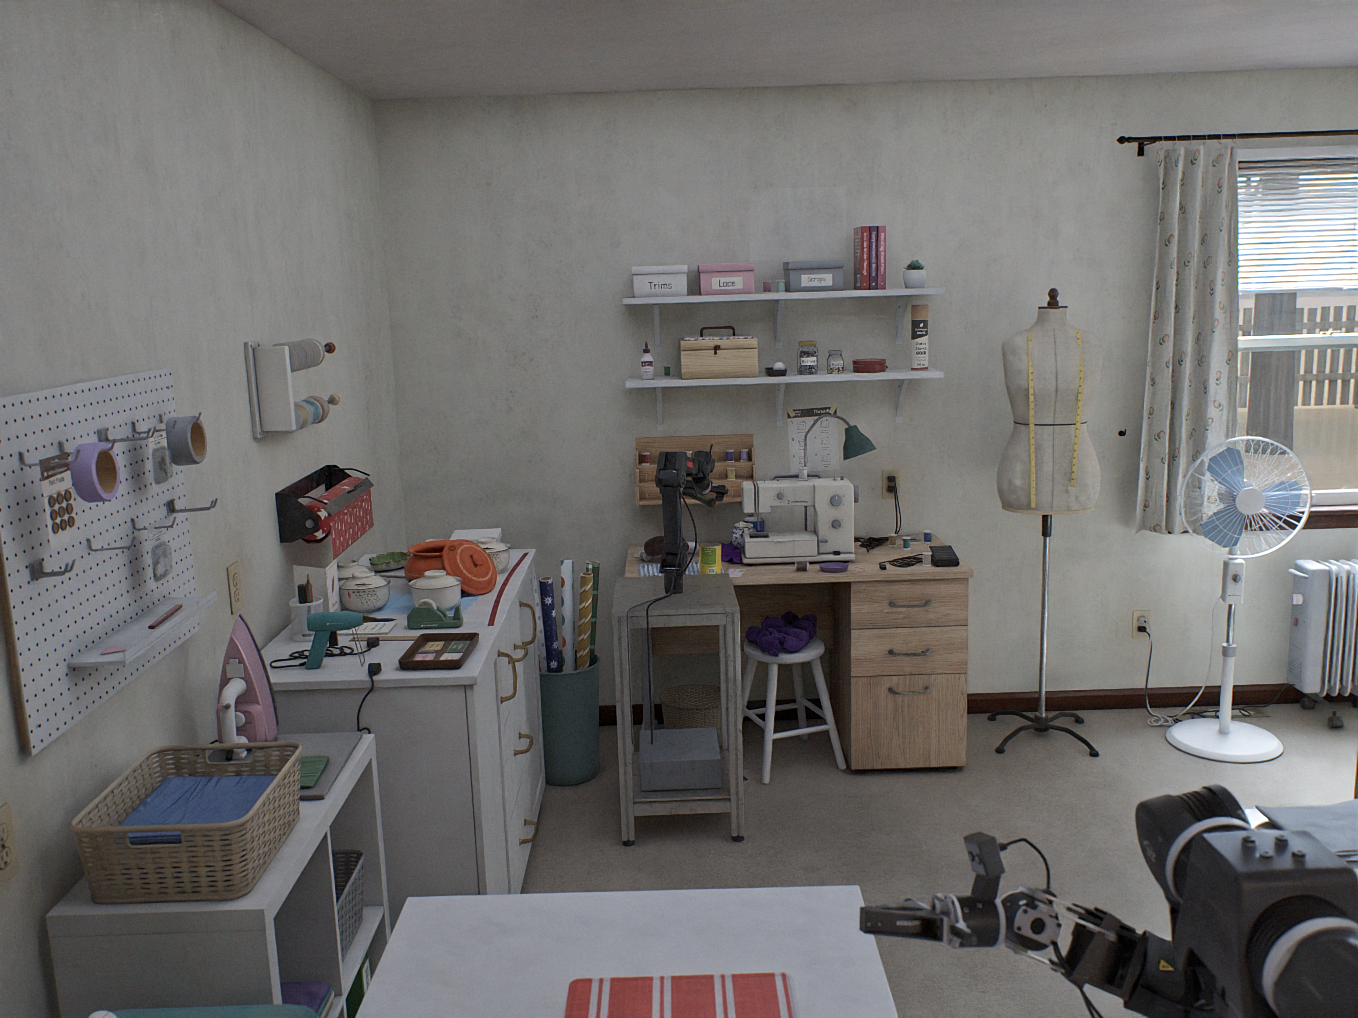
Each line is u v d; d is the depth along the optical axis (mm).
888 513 4706
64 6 2121
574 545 4726
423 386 4603
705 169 4453
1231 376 4466
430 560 3421
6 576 1839
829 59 3875
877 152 4444
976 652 4817
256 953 1935
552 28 3260
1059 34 3585
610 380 4602
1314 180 4416
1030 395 4220
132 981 1943
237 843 1929
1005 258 4520
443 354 4580
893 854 3707
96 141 2225
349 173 4032
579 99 4403
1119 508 4706
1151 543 4734
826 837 3834
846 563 4195
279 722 2744
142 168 2419
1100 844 3728
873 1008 1585
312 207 3590
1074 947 1348
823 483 4254
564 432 4639
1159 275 4477
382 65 3721
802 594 4582
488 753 2968
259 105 3143
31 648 1901
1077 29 3518
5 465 1844
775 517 4707
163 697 2436
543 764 4095
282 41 3314
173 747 2245
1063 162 4454
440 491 4682
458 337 4568
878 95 4405
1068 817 3917
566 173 4454
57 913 1926
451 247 4503
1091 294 4547
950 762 4269
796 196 4473
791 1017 1566
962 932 1278
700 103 4408
